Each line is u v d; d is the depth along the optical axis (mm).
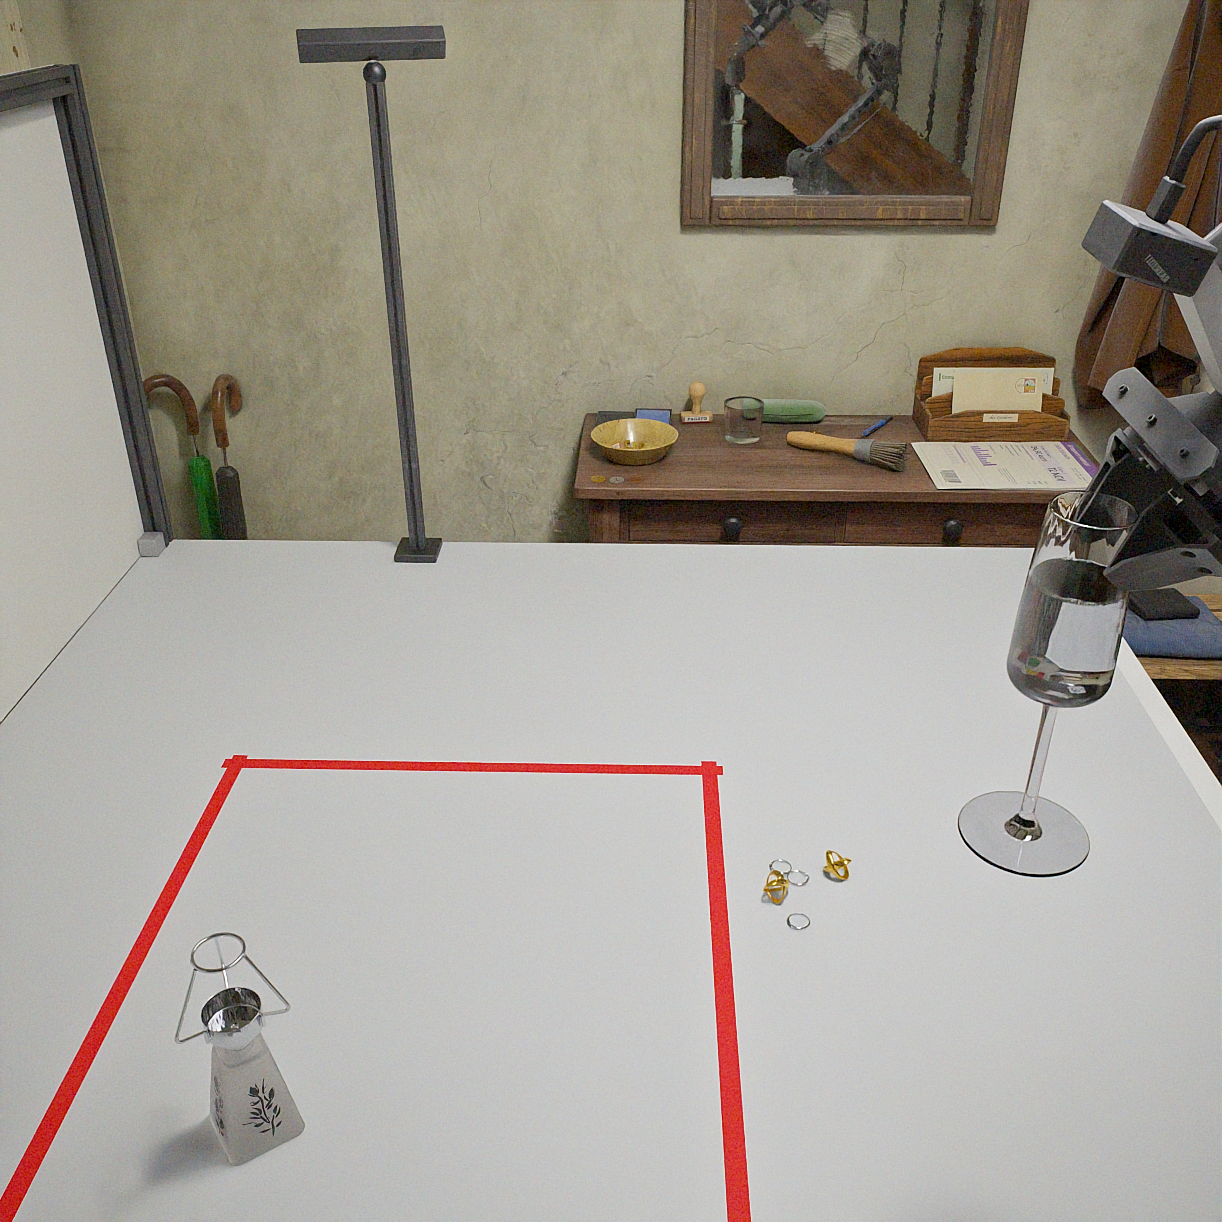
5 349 1354
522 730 1334
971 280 2195
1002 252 2168
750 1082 920
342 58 1390
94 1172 855
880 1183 844
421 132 2107
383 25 2025
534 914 1081
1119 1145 868
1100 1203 828
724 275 2208
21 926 1072
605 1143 874
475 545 1743
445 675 1435
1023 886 1108
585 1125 888
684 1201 833
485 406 2350
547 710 1368
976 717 1349
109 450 1619
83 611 1550
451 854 1153
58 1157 866
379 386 2339
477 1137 879
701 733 1326
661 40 2020
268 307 2271
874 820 1193
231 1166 859
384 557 1712
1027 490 2001
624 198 2148
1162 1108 896
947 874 1123
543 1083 921
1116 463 628
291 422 2383
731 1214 824
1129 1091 909
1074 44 1996
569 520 2464
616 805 1217
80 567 1541
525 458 2400
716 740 1315
